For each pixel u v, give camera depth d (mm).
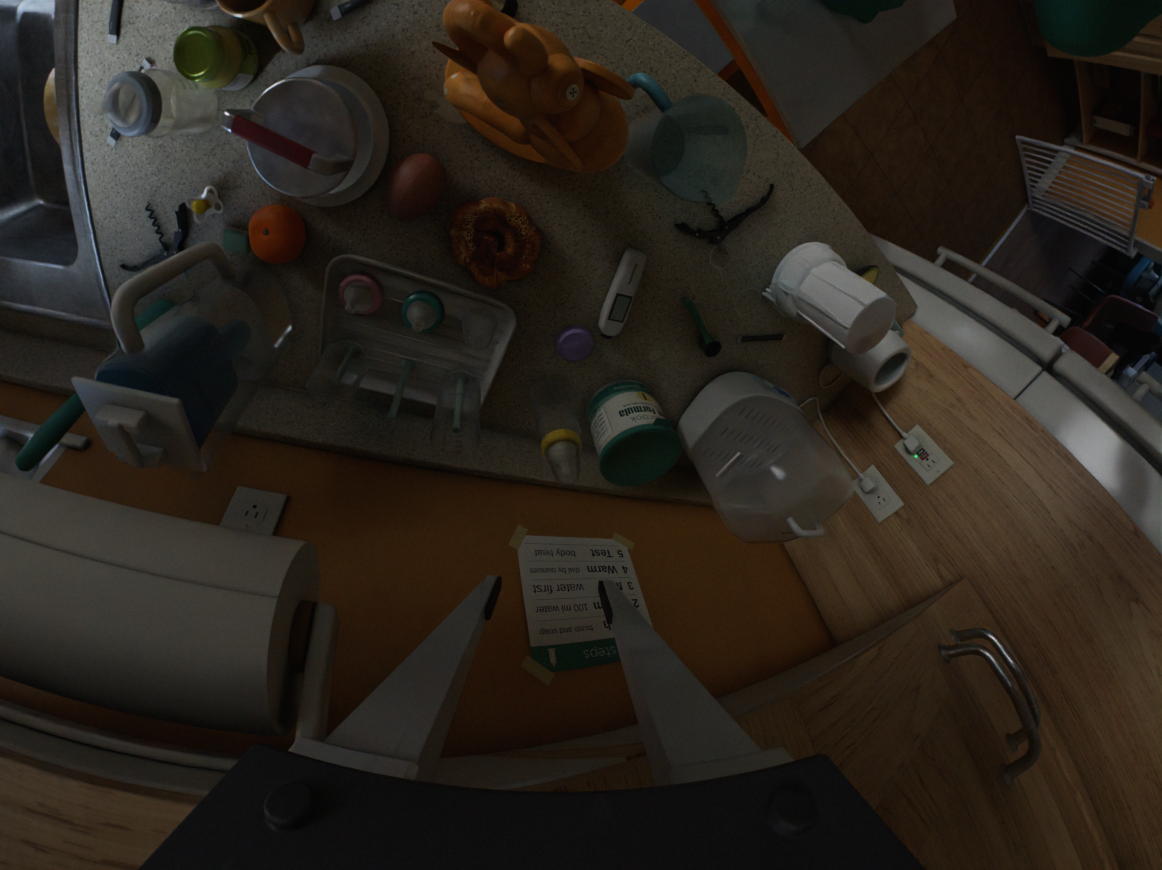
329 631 157
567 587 481
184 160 221
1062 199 927
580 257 435
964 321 511
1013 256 1504
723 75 715
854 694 150
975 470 462
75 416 193
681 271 473
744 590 642
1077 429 318
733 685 473
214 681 96
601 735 296
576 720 356
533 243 383
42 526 73
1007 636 351
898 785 119
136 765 52
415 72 246
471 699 328
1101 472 277
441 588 405
